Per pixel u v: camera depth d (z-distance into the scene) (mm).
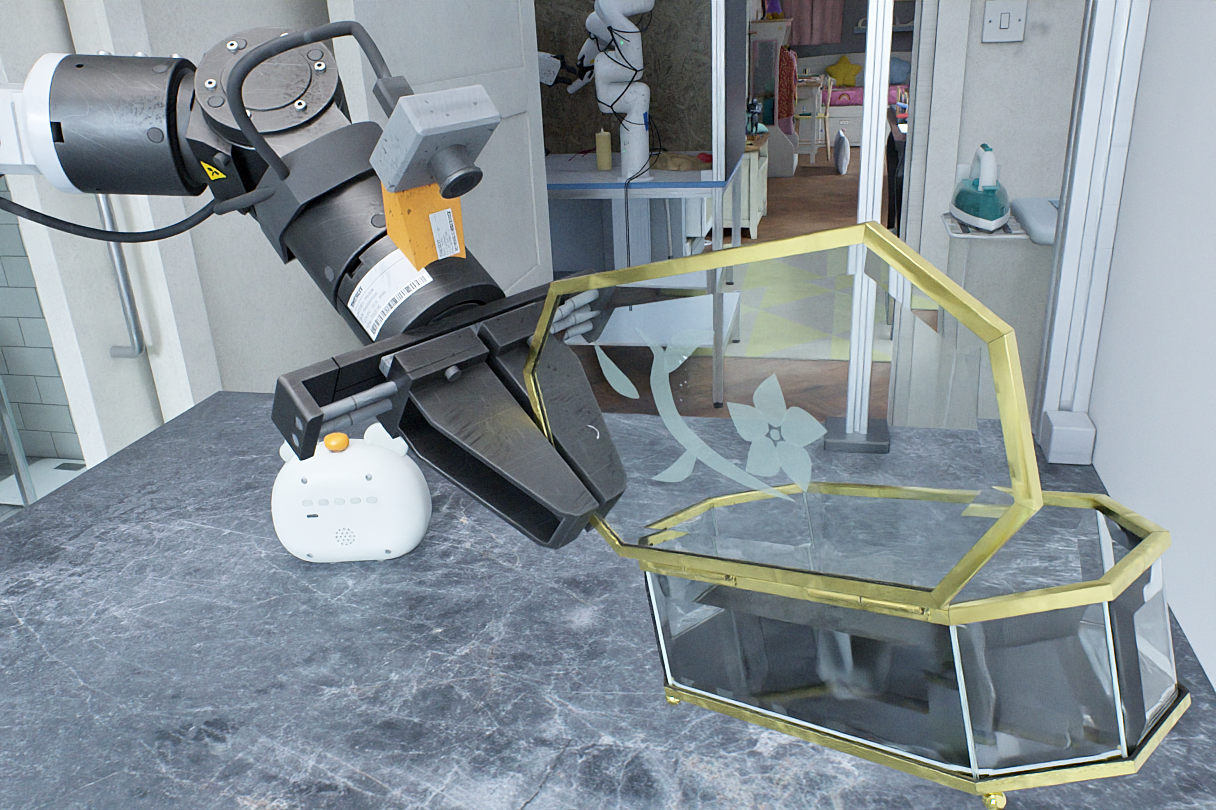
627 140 3135
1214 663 564
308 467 704
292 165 360
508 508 348
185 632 668
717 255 260
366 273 359
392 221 354
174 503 857
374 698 592
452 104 324
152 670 629
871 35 780
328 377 332
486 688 596
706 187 3108
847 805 494
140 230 1207
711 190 3118
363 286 359
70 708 597
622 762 531
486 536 775
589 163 3639
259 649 645
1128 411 748
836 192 7241
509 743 549
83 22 1118
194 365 1288
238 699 597
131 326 1200
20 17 1070
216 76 385
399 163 327
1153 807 483
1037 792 496
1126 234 773
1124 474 751
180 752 555
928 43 2133
